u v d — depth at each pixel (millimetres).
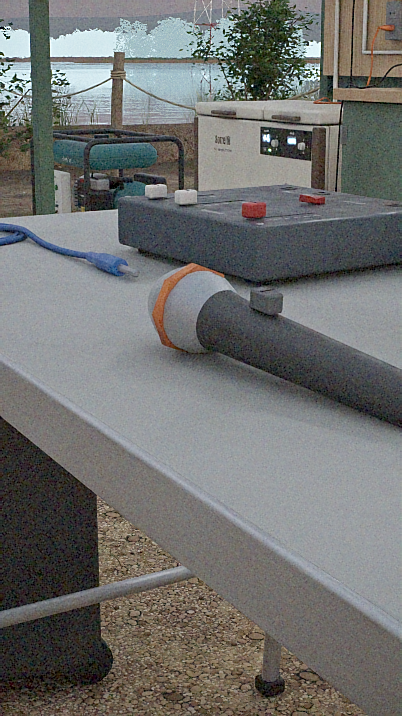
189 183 8240
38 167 3639
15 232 1151
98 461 561
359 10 3856
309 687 1628
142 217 1010
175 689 1624
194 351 677
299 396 602
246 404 588
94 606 1598
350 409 580
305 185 3308
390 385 548
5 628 1553
